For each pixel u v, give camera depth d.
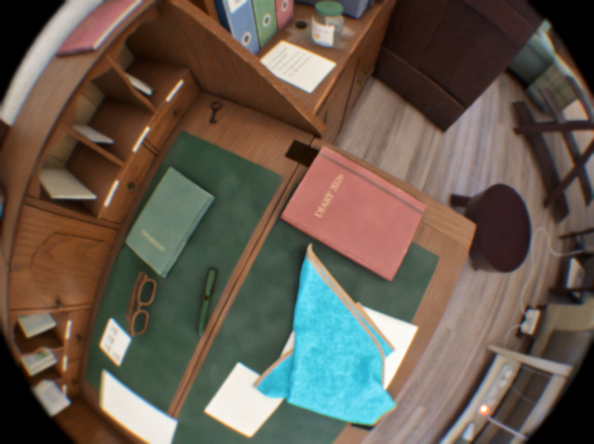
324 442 0.385
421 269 0.446
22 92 0.199
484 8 0.493
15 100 0.188
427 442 0.998
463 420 0.879
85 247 0.366
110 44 0.210
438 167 1.286
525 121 1.229
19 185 0.177
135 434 0.374
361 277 0.446
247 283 0.446
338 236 0.440
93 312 0.433
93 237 0.386
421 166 1.287
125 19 0.216
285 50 0.532
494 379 0.916
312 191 0.453
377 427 1.045
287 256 0.453
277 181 0.476
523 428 0.421
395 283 0.443
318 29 0.480
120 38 0.228
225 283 0.446
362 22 0.554
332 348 0.418
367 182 0.455
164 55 0.406
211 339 0.428
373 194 0.451
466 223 0.459
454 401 1.050
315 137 0.492
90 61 0.204
